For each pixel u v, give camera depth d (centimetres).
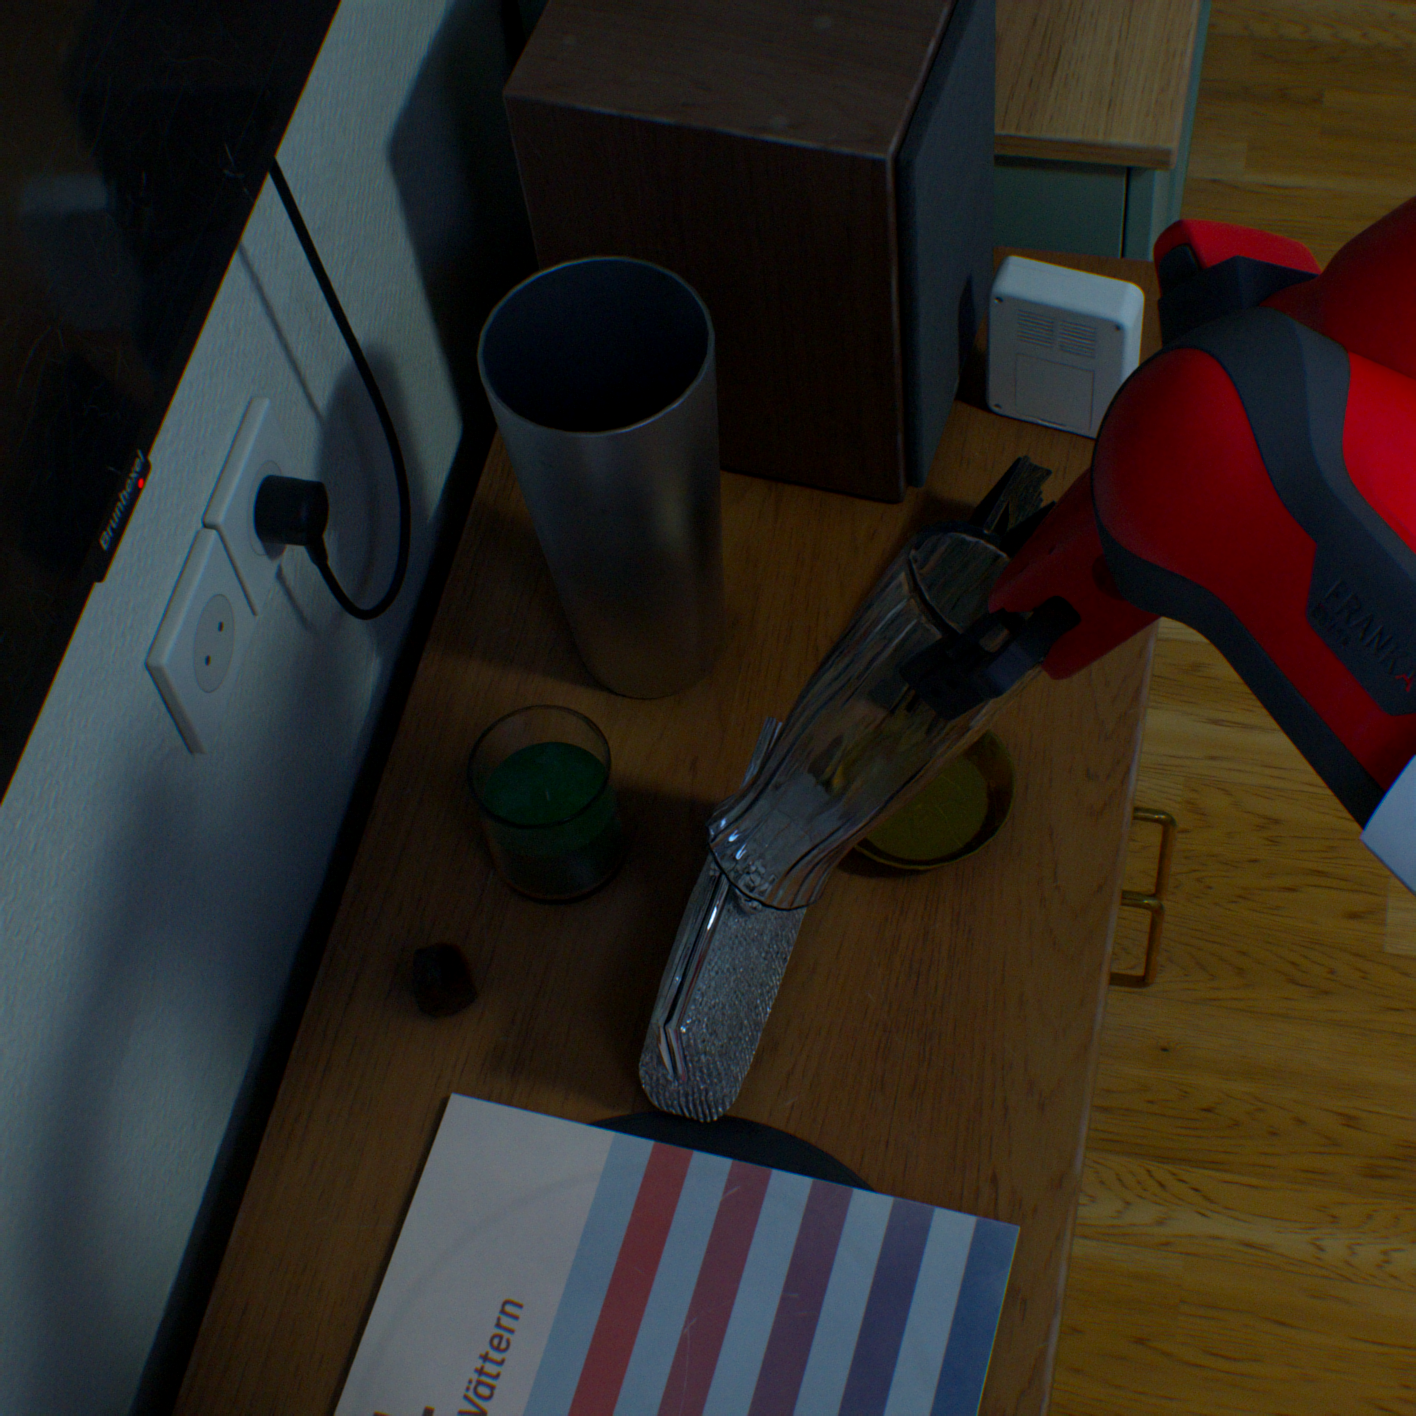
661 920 138.1
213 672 124.3
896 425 145.8
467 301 161.3
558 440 123.6
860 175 129.2
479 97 158.3
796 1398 121.9
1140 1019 195.5
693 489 130.6
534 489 129.7
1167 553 73.7
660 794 142.6
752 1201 127.7
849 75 131.1
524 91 132.5
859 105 129.8
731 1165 128.9
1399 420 74.0
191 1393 125.4
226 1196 138.8
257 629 132.4
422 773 144.8
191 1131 132.3
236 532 125.0
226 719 129.7
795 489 154.1
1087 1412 178.8
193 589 120.7
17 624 88.6
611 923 138.3
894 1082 131.5
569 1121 131.1
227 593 124.8
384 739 156.0
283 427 132.4
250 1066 139.9
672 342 132.7
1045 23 163.7
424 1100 133.2
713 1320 124.4
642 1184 128.8
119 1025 121.2
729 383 147.5
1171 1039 194.3
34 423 87.9
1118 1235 185.9
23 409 86.9
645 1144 130.0
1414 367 80.2
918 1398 121.4
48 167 86.5
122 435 95.1
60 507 90.7
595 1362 123.7
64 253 88.5
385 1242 129.0
